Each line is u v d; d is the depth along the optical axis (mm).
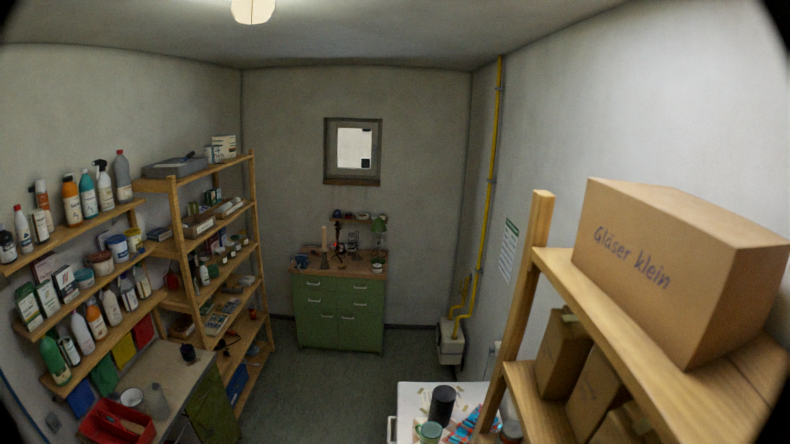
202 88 2037
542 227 577
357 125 2828
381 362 2821
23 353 646
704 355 235
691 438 159
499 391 706
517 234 1534
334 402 2329
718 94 383
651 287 320
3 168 609
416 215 2957
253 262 3158
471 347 2216
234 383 2097
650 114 608
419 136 2746
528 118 1418
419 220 2970
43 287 725
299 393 2383
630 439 284
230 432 1686
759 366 198
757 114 291
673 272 284
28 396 602
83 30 742
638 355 283
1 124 565
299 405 2260
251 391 2326
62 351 804
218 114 2323
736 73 323
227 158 2086
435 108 2670
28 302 643
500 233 1804
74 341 968
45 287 735
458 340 2285
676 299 274
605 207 430
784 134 233
